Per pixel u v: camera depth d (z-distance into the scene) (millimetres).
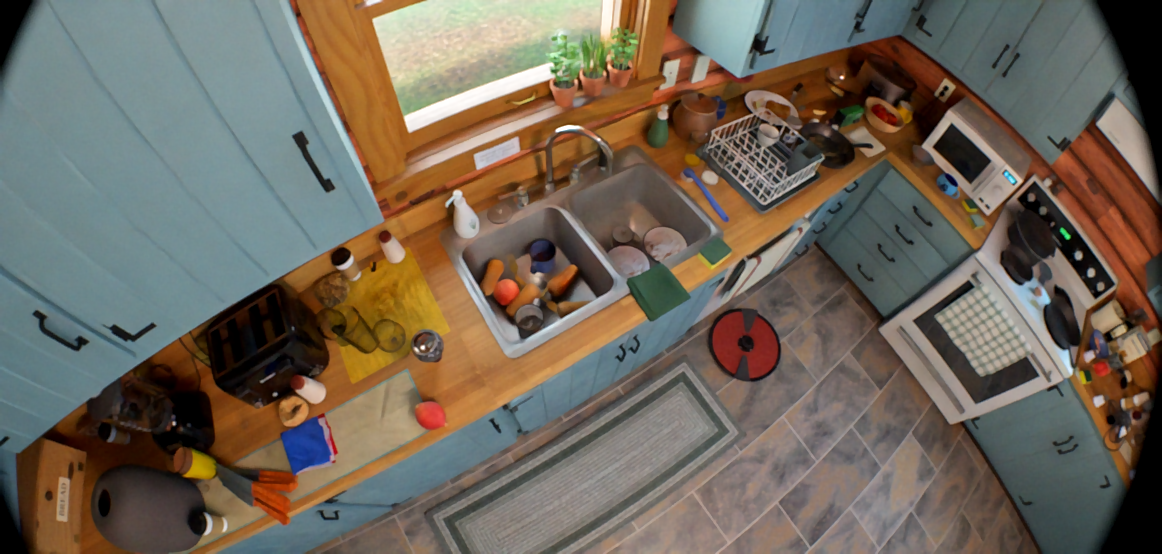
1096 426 921
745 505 1675
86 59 259
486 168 1300
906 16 1296
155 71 335
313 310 1153
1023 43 936
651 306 1127
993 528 1443
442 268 1230
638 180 1509
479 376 1066
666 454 1802
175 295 579
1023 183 1386
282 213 622
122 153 368
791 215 1353
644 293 1150
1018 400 1331
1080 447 998
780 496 1686
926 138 1664
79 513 718
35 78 218
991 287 1315
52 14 193
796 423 1861
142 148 386
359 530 1597
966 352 1512
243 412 982
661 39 1205
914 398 1890
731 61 1083
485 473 1761
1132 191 816
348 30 707
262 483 856
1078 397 1012
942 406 1772
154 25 297
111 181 378
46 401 469
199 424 887
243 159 508
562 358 1094
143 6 272
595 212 1522
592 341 1119
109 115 324
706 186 1408
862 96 1797
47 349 424
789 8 909
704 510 1673
